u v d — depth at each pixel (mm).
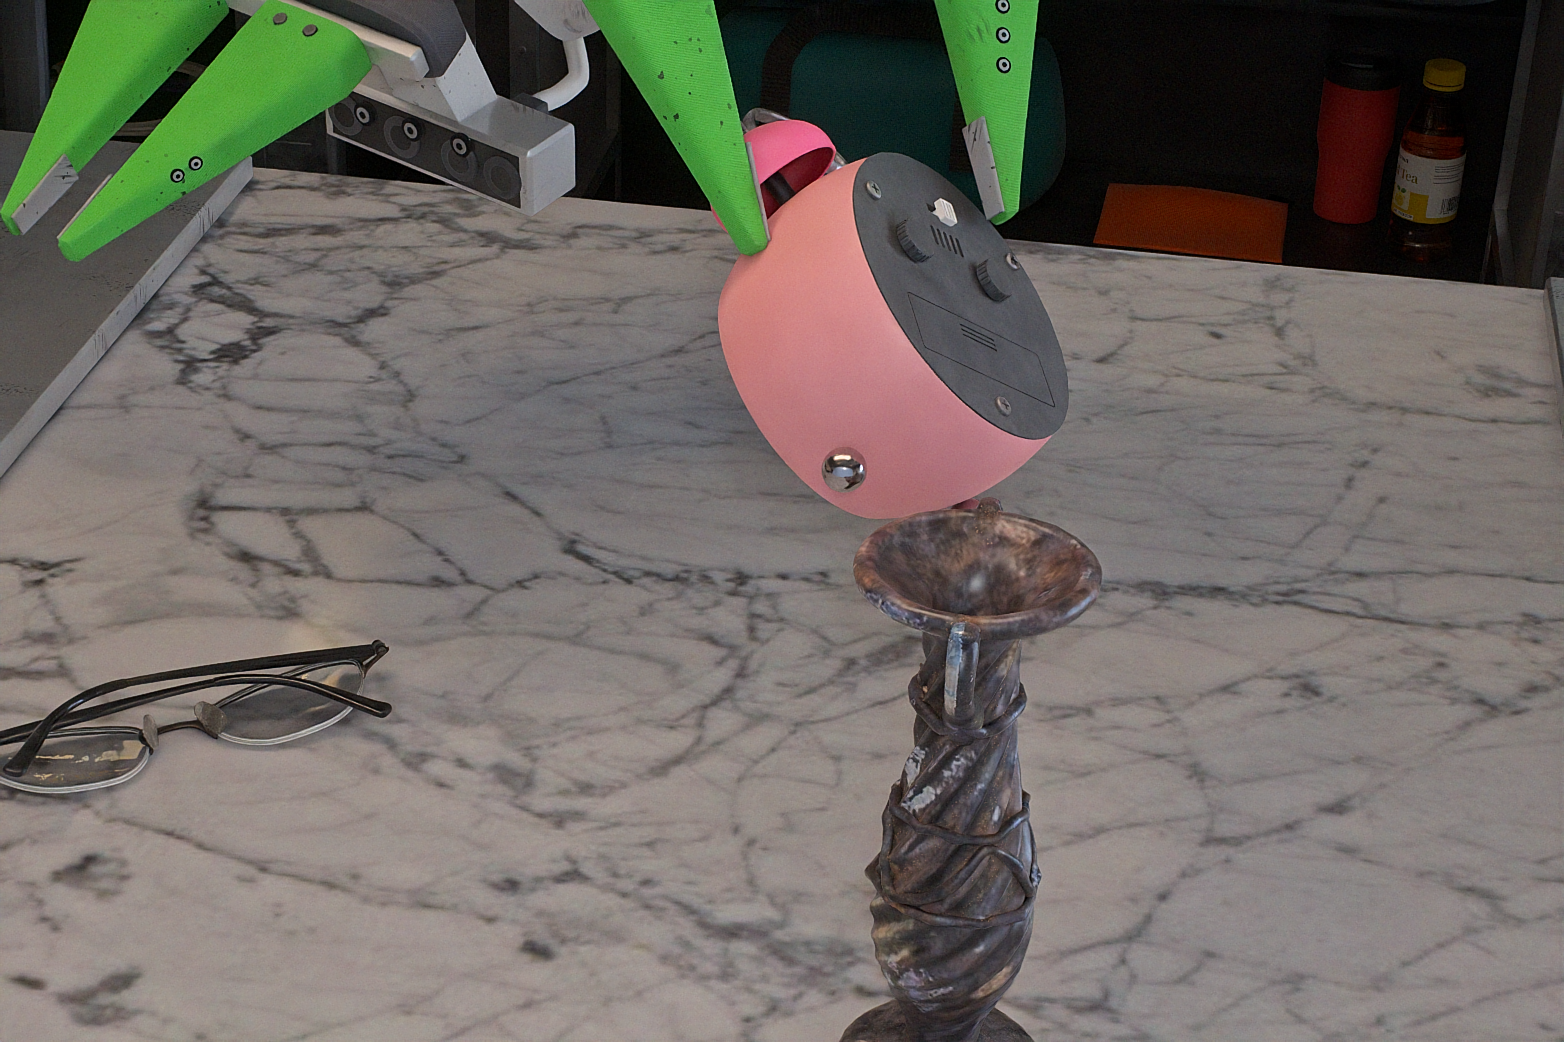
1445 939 810
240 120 849
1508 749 894
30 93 2395
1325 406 1092
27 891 808
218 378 1082
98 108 863
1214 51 3206
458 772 865
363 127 999
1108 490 1029
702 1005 775
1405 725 904
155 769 861
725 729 889
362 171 2775
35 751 829
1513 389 1109
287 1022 763
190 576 958
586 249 1193
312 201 1226
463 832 839
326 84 857
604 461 1036
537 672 914
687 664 921
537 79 2630
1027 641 940
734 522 1001
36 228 1164
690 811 851
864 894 819
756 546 987
